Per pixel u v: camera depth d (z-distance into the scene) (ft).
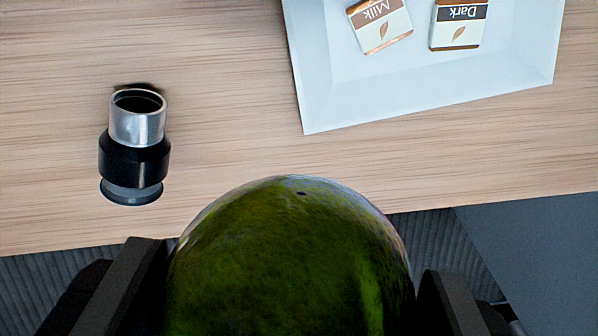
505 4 1.108
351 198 0.351
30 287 4.876
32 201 1.218
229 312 0.292
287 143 1.236
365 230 0.327
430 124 1.269
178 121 1.159
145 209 1.281
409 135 1.278
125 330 0.286
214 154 1.222
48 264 4.754
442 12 1.074
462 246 5.478
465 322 0.311
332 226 0.314
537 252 3.281
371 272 0.311
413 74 1.160
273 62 1.115
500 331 0.328
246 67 1.112
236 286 0.293
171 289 0.317
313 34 1.058
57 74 1.057
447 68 1.164
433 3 1.081
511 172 1.399
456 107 1.253
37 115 1.100
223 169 1.250
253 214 0.316
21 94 1.069
